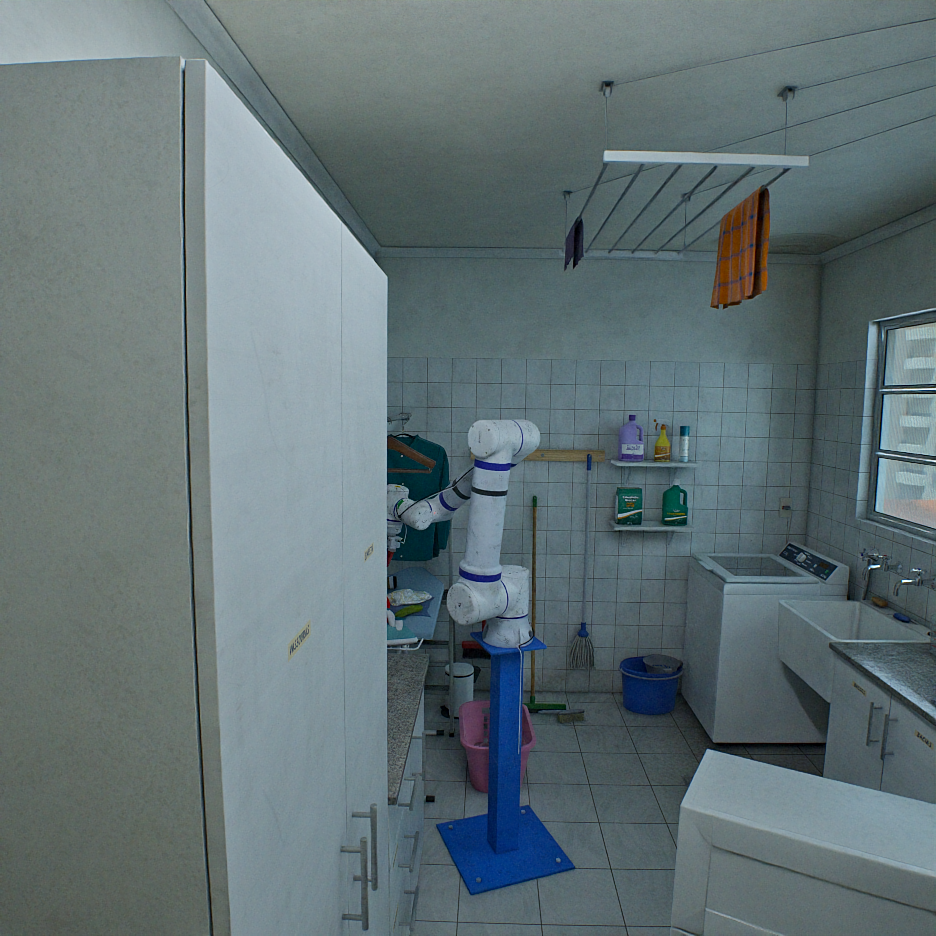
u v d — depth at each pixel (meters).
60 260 0.528
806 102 1.901
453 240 3.742
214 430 0.552
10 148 0.519
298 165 2.378
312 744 0.883
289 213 0.743
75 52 1.069
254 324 0.641
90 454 0.545
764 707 3.483
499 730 2.592
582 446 4.055
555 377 4.015
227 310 0.574
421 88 1.886
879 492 3.410
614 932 2.256
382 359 1.417
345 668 1.091
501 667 2.565
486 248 3.900
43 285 0.531
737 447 4.030
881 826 1.660
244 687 0.629
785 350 3.960
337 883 1.040
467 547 2.403
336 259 0.976
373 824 1.153
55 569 0.556
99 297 0.531
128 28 1.226
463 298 3.980
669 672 3.866
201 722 0.569
